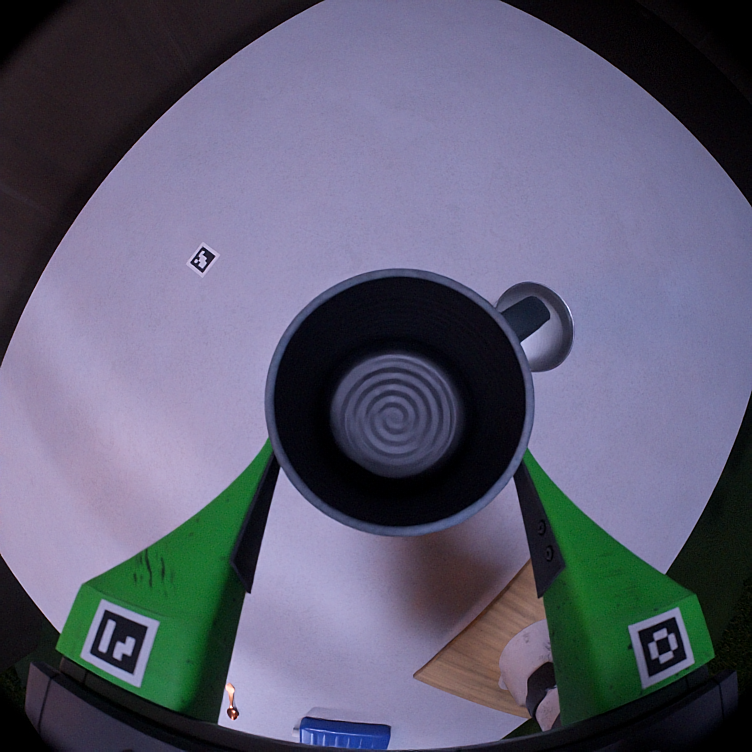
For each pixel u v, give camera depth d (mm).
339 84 510
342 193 497
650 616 56
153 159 507
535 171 498
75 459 481
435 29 519
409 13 524
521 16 525
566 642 66
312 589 470
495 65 512
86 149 447
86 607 56
